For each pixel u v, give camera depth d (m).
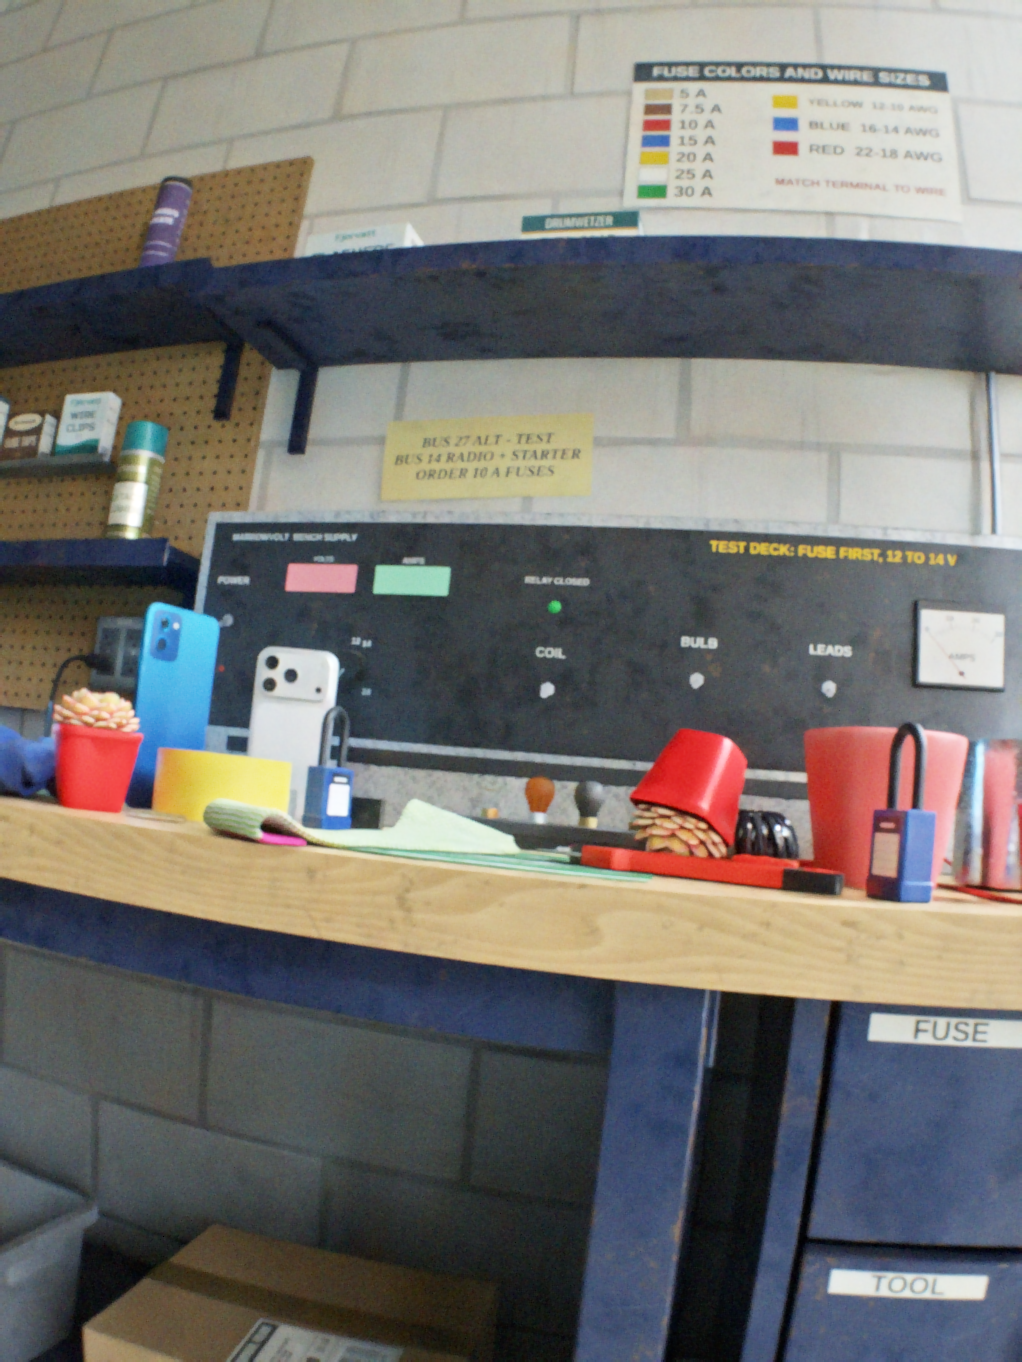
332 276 1.103
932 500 1.188
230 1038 1.314
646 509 1.273
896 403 1.214
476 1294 0.961
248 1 1.585
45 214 1.589
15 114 1.698
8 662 1.460
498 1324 1.178
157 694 0.746
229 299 1.182
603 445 1.298
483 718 1.076
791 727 1.000
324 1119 1.268
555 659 1.066
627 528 1.066
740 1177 1.004
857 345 1.157
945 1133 0.464
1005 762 0.612
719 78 1.327
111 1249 1.320
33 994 1.402
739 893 0.480
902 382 1.215
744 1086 1.152
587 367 1.317
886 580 0.995
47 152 1.647
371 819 0.790
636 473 1.282
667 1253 0.471
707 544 1.044
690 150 1.321
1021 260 0.918
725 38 1.340
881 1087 0.476
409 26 1.480
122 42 1.652
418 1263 1.212
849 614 1.000
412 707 1.096
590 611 1.064
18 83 1.716
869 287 1.014
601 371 1.312
